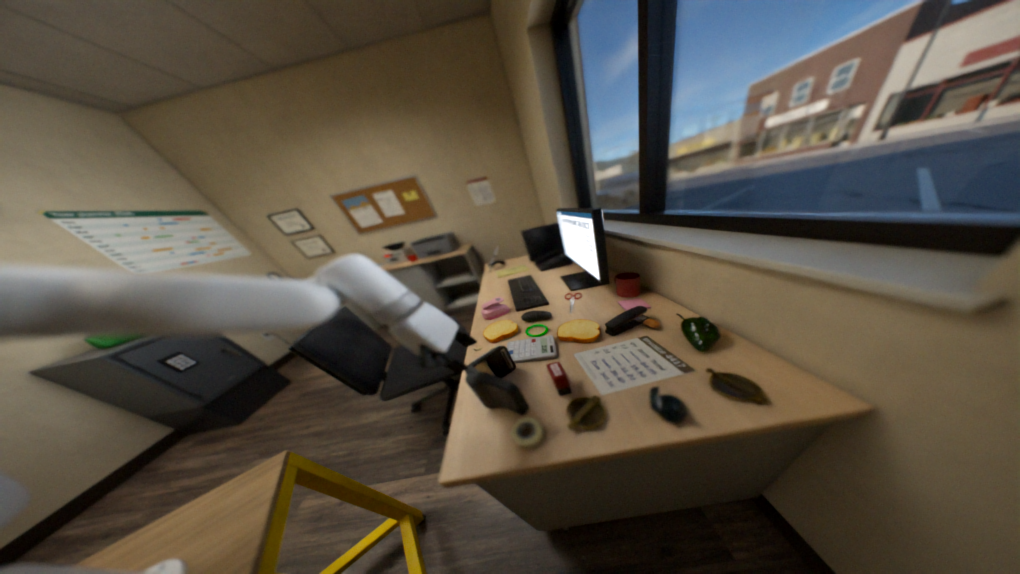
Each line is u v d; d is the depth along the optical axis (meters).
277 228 2.312
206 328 0.205
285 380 1.881
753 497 0.660
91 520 1.103
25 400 1.122
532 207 2.393
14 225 1.242
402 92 1.815
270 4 1.254
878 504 0.379
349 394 1.593
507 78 1.816
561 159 1.436
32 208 1.306
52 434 1.154
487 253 2.644
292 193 2.148
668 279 0.714
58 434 1.167
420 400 1.291
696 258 0.574
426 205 2.290
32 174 1.342
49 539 1.057
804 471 0.489
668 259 0.680
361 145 1.985
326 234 2.382
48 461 1.124
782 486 0.562
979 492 0.274
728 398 0.394
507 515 0.782
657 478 0.495
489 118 1.950
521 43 1.240
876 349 0.317
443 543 0.749
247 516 0.398
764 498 0.635
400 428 1.224
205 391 1.428
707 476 0.515
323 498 0.967
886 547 0.389
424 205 2.288
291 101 1.793
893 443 0.334
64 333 0.194
